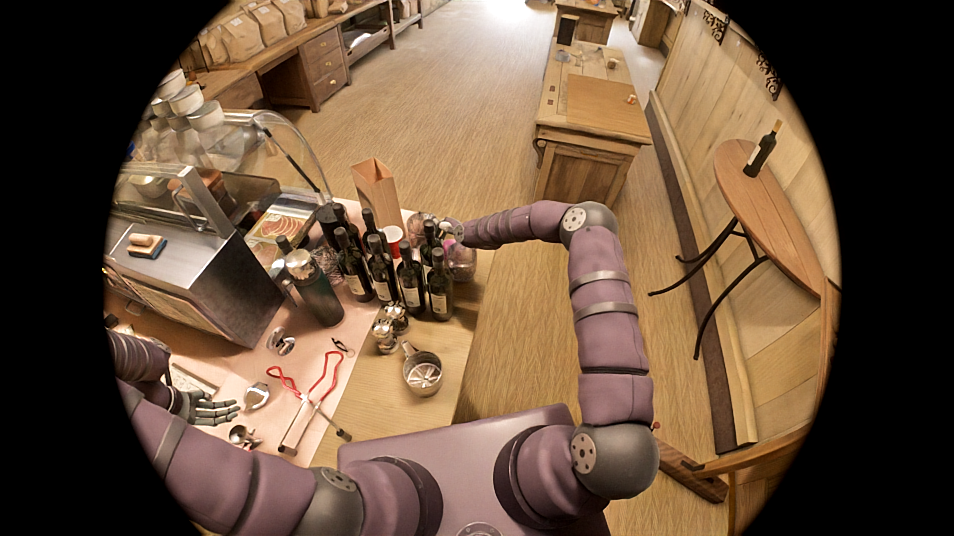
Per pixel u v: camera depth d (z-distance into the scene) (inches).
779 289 51.15
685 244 87.48
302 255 30.89
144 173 24.79
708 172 82.45
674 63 114.50
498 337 70.83
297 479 12.48
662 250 88.70
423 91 144.18
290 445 31.11
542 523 17.99
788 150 51.56
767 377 49.76
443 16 235.08
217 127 27.72
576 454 15.81
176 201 25.35
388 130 121.76
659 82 129.59
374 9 195.96
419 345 38.54
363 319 40.33
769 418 46.63
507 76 158.77
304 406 33.60
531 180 105.38
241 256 32.38
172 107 24.88
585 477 14.95
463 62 169.26
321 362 36.71
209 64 93.91
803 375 41.43
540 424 23.25
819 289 38.56
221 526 9.58
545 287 79.47
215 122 27.11
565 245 21.85
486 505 20.00
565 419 23.51
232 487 10.17
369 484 15.65
